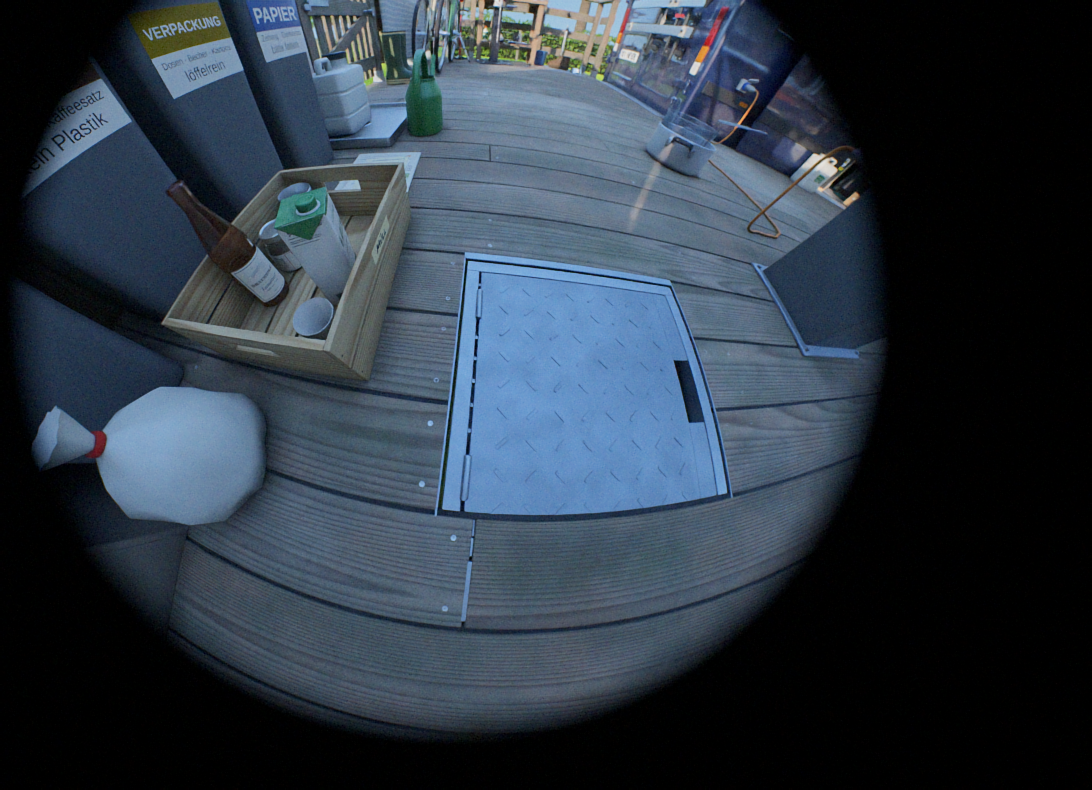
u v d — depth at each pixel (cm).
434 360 36.1
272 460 27.5
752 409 29.1
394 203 39.8
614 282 44.9
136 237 22.6
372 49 136.6
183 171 32.3
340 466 27.8
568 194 61.1
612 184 66.5
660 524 22.2
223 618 15.0
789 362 33.1
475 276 45.2
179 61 19.9
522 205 57.2
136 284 23.7
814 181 102.0
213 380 33.0
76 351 15.7
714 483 24.2
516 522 24.4
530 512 25.2
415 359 36.2
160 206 25.3
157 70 17.6
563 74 220.6
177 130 25.2
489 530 24.0
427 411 32.2
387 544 23.0
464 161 69.8
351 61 118.2
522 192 60.5
